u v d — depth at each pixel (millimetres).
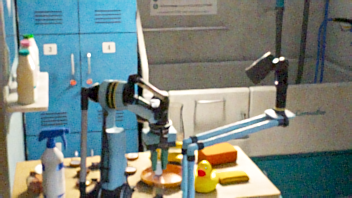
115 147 1301
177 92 3111
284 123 1402
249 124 1415
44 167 1677
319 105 3318
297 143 3353
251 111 3229
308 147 3378
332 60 3920
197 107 3145
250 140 3277
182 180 1380
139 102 1404
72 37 2916
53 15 2863
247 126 1415
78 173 1896
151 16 3711
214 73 3873
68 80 2971
